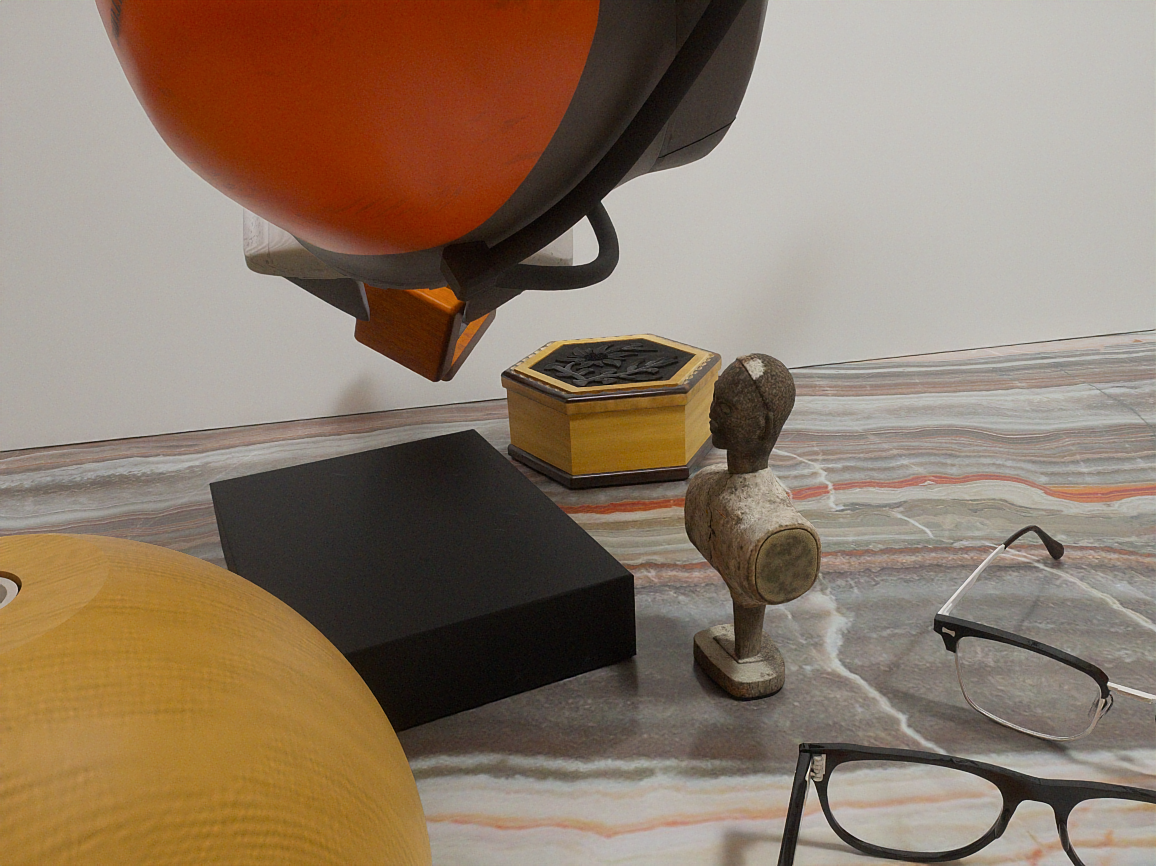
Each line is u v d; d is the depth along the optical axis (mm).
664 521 557
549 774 369
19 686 182
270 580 431
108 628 198
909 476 596
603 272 316
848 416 692
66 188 659
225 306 703
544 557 437
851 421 683
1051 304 817
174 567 229
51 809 171
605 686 417
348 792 212
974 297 802
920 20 717
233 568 461
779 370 364
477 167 225
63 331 690
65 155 652
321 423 733
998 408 692
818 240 762
